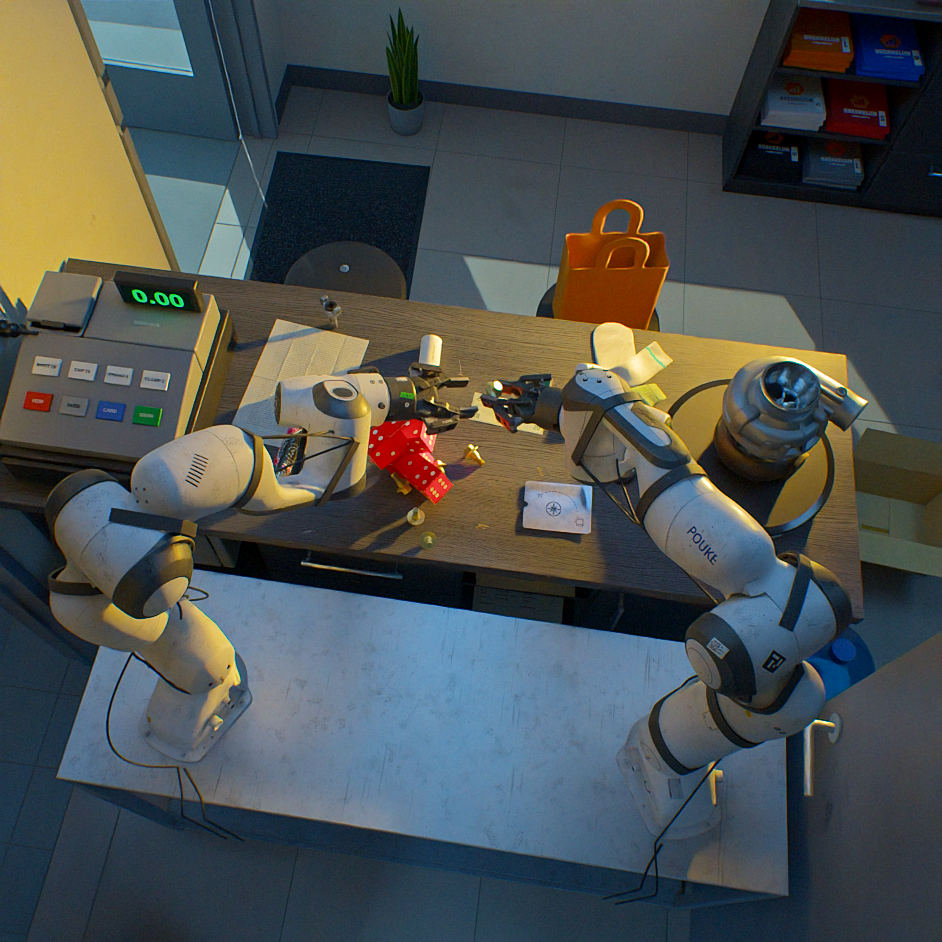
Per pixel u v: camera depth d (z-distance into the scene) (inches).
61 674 104.38
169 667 55.72
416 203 137.20
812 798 67.24
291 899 94.59
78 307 70.48
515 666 71.07
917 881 50.52
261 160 140.60
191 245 132.79
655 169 141.96
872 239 136.76
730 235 136.37
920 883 50.17
